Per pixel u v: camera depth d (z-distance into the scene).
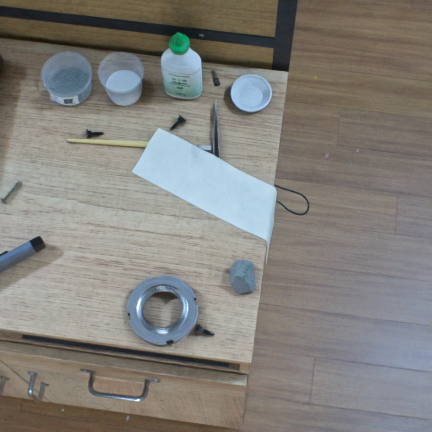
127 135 1.298
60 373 1.480
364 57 2.196
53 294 1.215
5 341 1.371
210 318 1.201
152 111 1.311
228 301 1.209
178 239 1.241
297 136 2.122
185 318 1.189
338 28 2.226
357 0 2.254
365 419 1.888
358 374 1.921
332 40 2.214
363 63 2.190
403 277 1.997
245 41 1.283
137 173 1.275
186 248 1.236
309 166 2.094
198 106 1.314
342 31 2.223
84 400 1.752
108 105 1.315
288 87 2.169
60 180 1.274
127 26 1.290
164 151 1.283
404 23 2.230
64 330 1.197
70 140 1.291
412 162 2.096
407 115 2.139
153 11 1.249
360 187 2.074
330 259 2.013
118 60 1.342
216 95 1.320
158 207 1.258
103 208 1.258
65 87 1.278
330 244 2.026
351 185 2.076
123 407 1.767
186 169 1.277
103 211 1.257
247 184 1.269
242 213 1.253
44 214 1.256
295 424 1.885
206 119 1.306
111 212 1.256
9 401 1.908
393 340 1.947
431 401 1.899
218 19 1.245
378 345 1.943
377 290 1.987
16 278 1.223
